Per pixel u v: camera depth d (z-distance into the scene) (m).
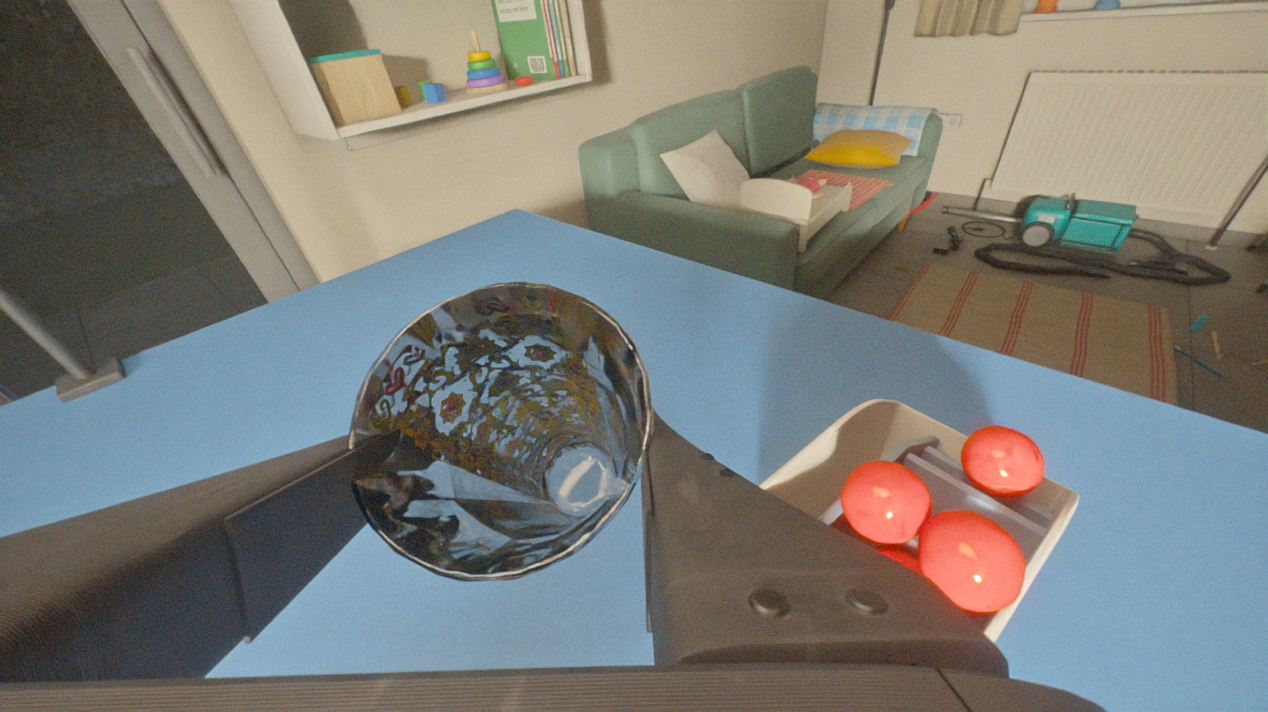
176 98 1.003
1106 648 0.281
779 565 0.063
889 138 2.187
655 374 0.524
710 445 0.435
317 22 1.079
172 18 0.924
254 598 0.086
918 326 1.912
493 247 0.854
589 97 1.718
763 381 0.499
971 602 0.203
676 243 1.592
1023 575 0.199
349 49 1.140
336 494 0.110
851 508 0.242
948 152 2.760
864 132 2.264
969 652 0.051
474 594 0.341
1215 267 2.027
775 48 2.516
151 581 0.069
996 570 0.196
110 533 0.073
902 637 0.051
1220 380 1.550
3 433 0.540
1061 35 2.236
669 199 1.640
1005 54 2.393
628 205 1.676
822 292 1.858
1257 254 2.143
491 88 1.232
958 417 0.436
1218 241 2.240
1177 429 0.404
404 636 0.322
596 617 0.321
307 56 1.030
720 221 1.465
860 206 1.862
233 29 0.983
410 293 0.735
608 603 0.328
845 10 2.731
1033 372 0.475
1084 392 0.447
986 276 2.172
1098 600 0.303
